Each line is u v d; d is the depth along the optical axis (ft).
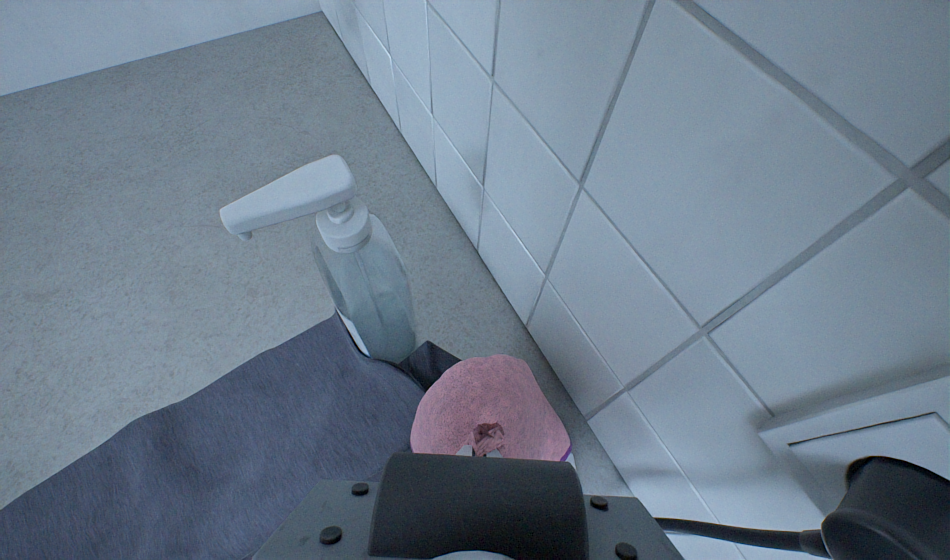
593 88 0.622
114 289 1.297
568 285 0.952
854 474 0.450
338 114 1.728
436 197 1.561
